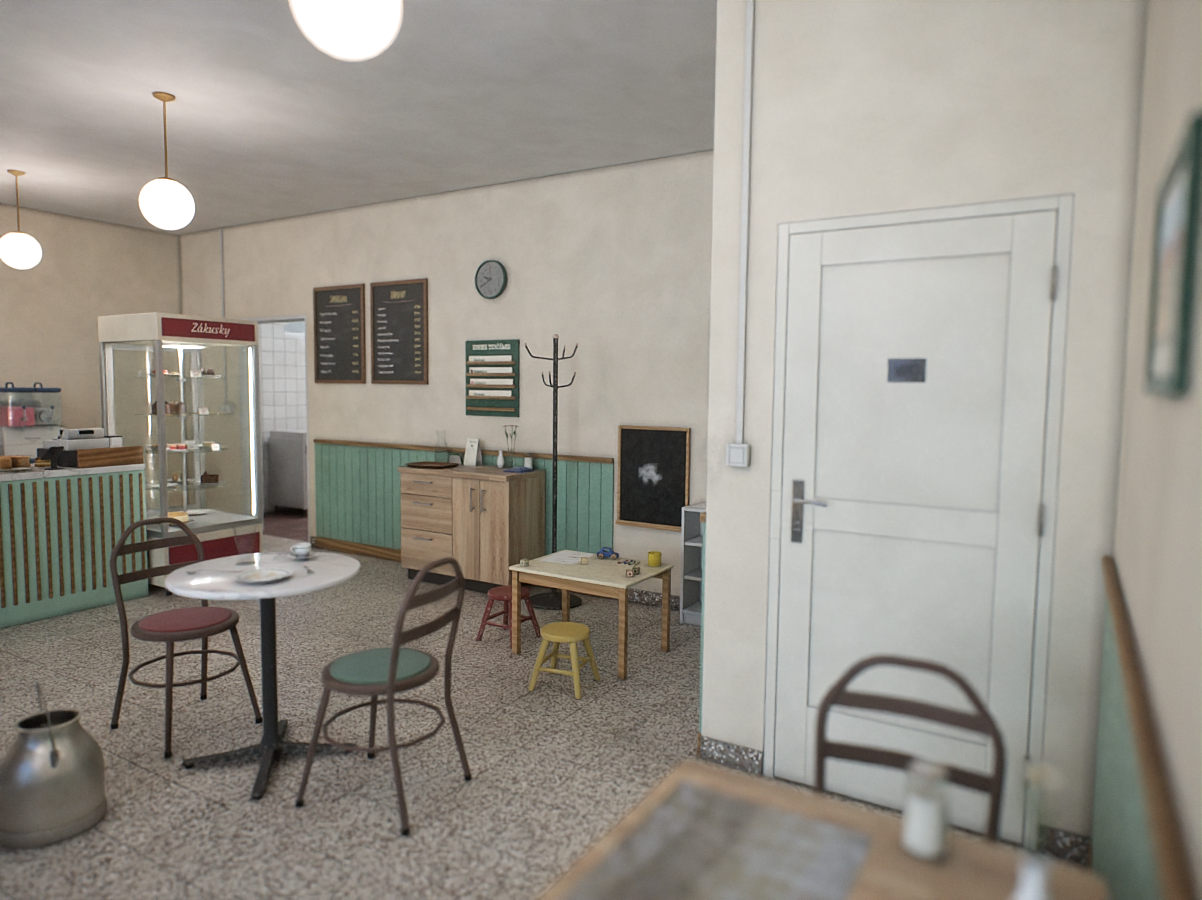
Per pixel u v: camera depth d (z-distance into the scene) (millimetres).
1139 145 2178
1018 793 2467
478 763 2976
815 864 1153
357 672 2632
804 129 2689
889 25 2528
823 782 1749
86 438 5057
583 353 5328
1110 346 2269
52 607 4761
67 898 2174
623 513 5223
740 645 2926
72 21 3150
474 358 5799
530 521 5399
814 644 2789
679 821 1263
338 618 4799
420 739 2613
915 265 2540
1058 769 2404
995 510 2461
